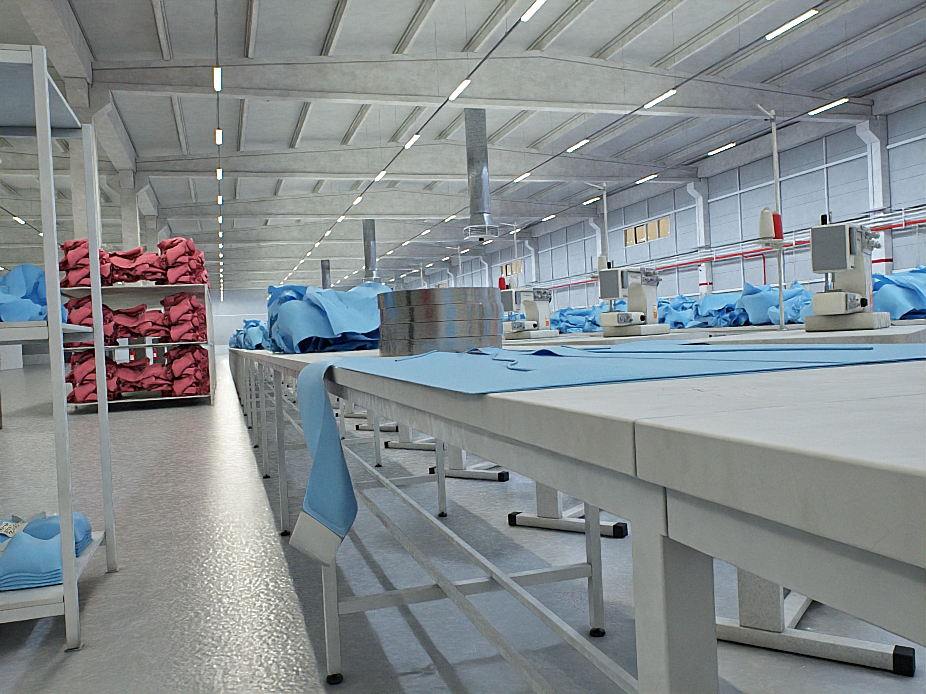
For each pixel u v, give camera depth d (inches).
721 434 11.88
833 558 10.50
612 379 23.96
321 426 50.48
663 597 14.79
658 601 14.93
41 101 82.22
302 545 47.97
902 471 8.65
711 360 33.66
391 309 75.08
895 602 9.55
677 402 17.05
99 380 111.67
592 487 17.38
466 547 85.49
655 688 15.21
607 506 16.74
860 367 25.47
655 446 13.60
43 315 90.79
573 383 23.35
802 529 10.23
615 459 15.04
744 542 12.31
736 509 12.46
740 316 256.43
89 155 111.25
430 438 229.45
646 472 13.94
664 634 14.81
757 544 12.01
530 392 21.94
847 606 10.31
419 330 73.45
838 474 9.55
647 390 20.62
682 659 14.89
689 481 12.65
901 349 34.96
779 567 11.55
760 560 11.96
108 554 112.04
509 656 56.54
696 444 12.41
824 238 86.16
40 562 86.93
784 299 236.65
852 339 66.68
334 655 71.84
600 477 16.98
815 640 71.85
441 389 26.86
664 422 13.66
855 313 88.96
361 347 143.29
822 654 71.52
